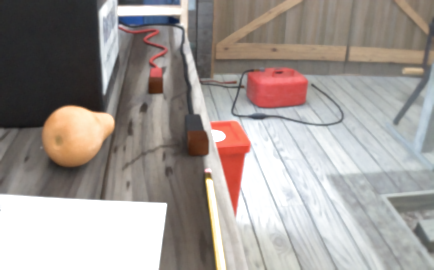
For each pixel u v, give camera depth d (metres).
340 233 1.735
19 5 0.473
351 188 2.049
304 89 2.927
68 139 0.426
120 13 2.254
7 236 0.351
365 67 3.625
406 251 1.620
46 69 0.513
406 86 3.496
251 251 1.635
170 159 0.486
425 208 2.056
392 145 2.479
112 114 0.595
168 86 0.700
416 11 3.424
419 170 2.212
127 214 0.390
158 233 0.367
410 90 3.407
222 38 3.392
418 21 3.448
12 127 0.549
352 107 3.004
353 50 3.521
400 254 1.605
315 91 3.270
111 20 0.639
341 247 1.654
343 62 3.584
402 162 2.291
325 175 2.156
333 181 2.105
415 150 2.362
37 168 0.458
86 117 0.439
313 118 2.802
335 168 2.227
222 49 3.413
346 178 2.133
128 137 0.532
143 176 0.452
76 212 0.389
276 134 2.570
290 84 2.869
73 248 0.344
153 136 0.537
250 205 1.913
